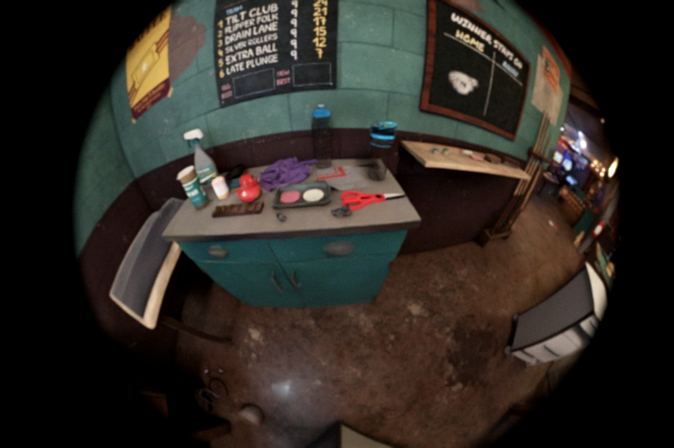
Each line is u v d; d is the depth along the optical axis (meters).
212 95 0.408
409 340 0.852
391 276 1.242
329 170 0.632
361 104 0.566
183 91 0.333
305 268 0.588
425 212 1.053
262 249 0.484
